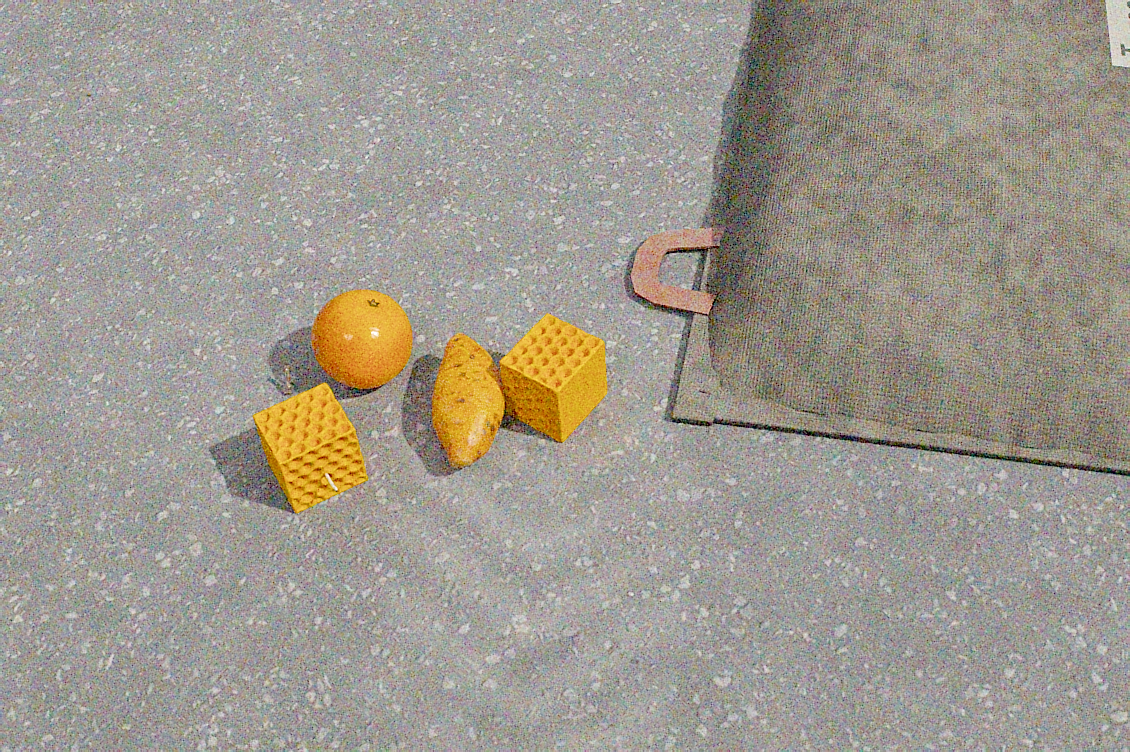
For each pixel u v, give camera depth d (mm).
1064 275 1062
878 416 1070
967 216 1097
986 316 1060
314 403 1044
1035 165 1115
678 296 1165
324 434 1025
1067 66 1188
